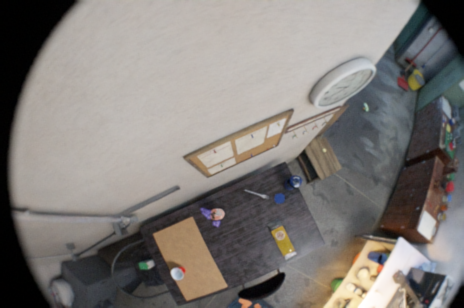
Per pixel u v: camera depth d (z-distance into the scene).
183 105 0.450
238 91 0.503
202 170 0.995
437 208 1.498
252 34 0.324
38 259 0.971
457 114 1.566
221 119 0.611
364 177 2.370
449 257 1.057
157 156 0.633
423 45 1.995
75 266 1.511
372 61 0.618
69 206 0.579
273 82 0.531
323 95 0.698
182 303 1.423
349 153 2.428
